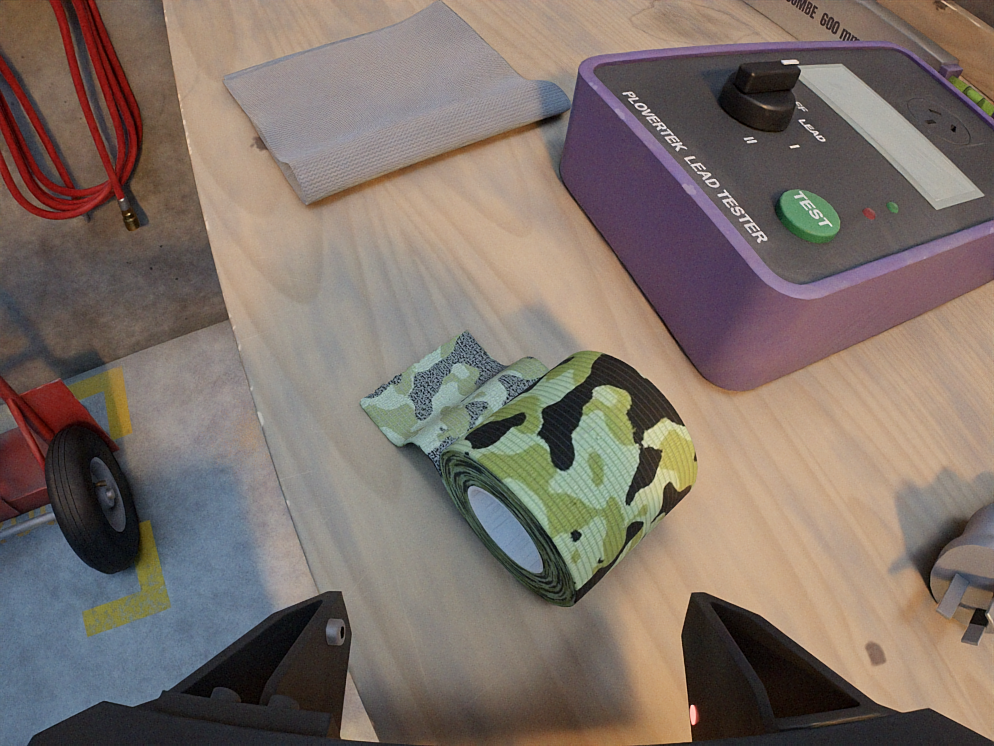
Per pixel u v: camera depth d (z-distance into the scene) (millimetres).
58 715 858
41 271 985
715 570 197
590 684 176
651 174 221
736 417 230
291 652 102
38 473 1088
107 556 878
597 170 255
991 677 178
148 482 1115
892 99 271
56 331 1107
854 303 204
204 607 1003
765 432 227
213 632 982
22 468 1089
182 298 1219
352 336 236
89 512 849
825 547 204
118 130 819
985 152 258
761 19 429
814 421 232
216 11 377
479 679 174
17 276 962
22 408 860
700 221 205
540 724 168
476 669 176
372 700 168
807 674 103
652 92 242
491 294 252
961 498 217
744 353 211
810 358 233
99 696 890
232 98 317
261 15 373
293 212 270
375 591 186
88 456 910
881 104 263
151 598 998
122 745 57
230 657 107
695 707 118
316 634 111
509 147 305
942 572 187
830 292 186
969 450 230
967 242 211
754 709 86
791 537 205
